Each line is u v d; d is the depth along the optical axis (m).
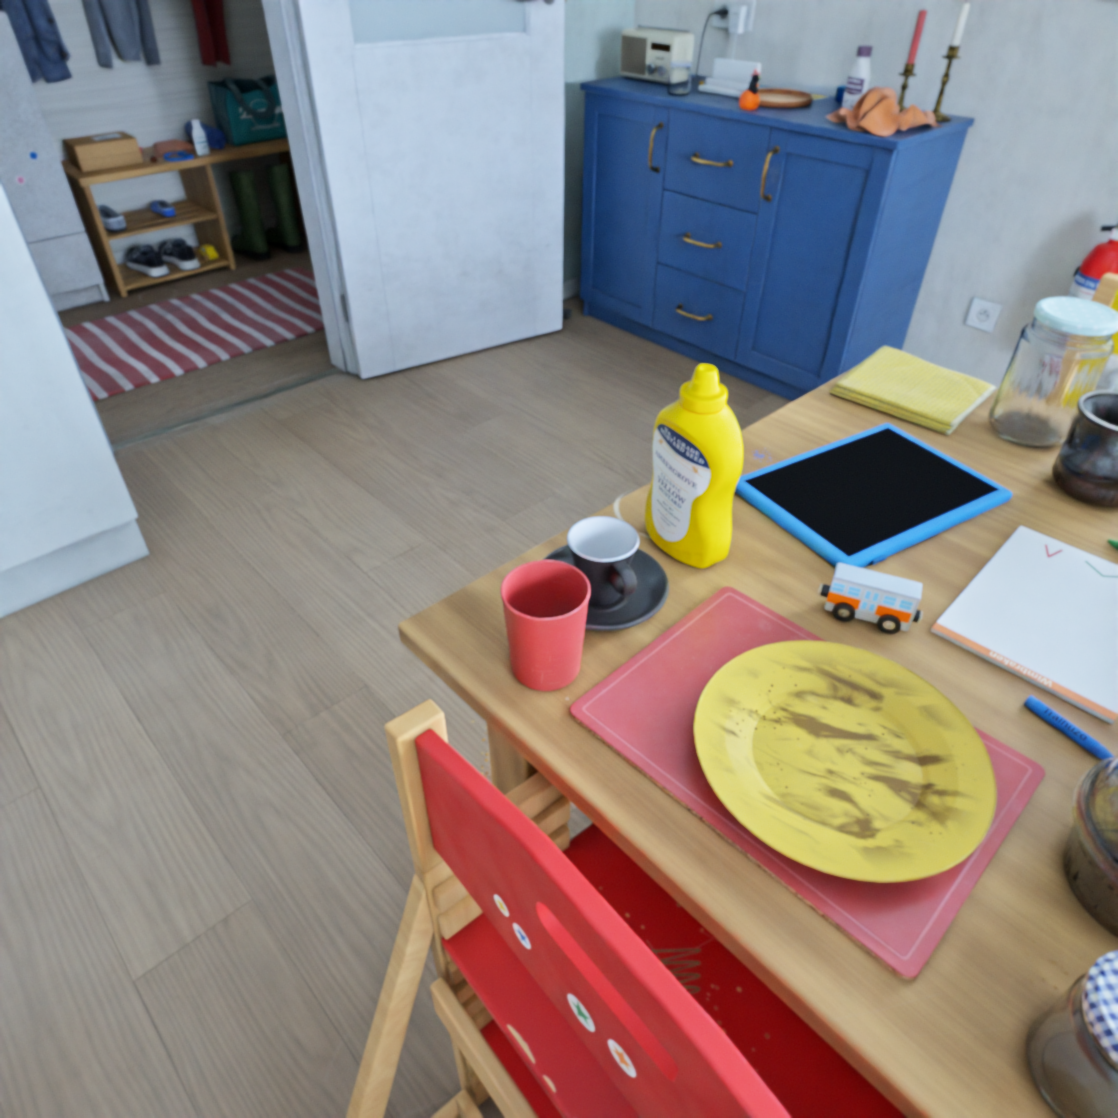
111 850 1.352
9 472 1.604
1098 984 0.390
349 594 1.855
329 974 1.195
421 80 2.265
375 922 1.256
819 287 2.306
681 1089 0.422
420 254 2.549
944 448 0.939
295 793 1.439
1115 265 1.988
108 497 1.766
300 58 2.133
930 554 0.785
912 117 2.030
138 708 1.591
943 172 2.217
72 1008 1.158
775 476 0.868
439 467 2.275
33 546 1.706
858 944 0.488
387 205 2.408
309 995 1.172
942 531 0.814
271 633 1.756
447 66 2.281
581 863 0.790
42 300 1.500
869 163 2.043
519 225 2.675
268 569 1.925
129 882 1.307
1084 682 0.650
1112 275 1.131
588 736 0.613
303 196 2.420
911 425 0.980
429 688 1.632
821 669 0.638
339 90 2.169
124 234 3.168
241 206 3.463
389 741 0.564
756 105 2.246
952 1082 0.432
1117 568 0.762
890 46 2.253
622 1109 0.629
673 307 2.739
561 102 2.517
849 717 0.612
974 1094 0.428
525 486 2.201
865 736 0.598
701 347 2.723
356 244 2.424
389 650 1.716
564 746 0.606
